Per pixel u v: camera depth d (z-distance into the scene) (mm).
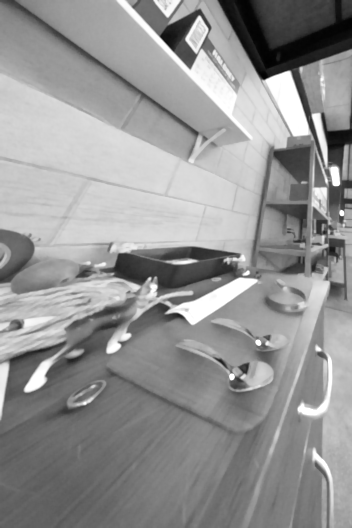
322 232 2545
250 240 1160
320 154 5825
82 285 323
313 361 305
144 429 108
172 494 83
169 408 122
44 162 367
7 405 114
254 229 1214
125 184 503
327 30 1257
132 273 397
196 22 514
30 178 350
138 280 377
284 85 2452
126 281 363
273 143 1615
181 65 455
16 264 279
